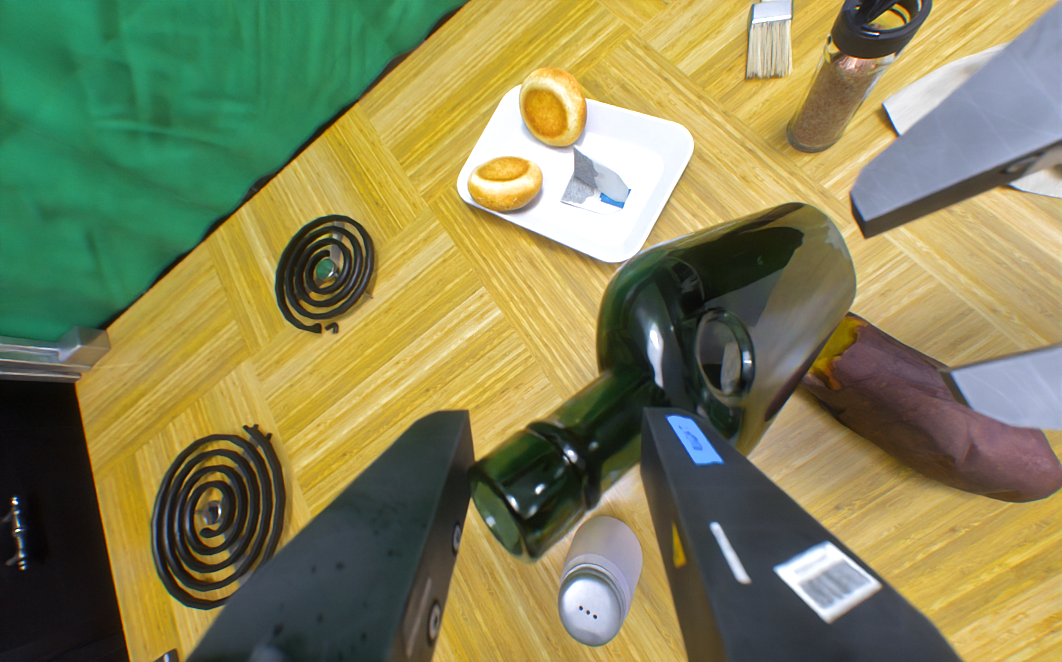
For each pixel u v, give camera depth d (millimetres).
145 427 526
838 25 256
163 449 508
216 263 551
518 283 411
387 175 494
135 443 525
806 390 318
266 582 78
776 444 317
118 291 562
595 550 270
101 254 520
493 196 379
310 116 530
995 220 305
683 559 82
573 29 457
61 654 656
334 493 423
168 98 428
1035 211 299
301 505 432
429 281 444
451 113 484
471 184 389
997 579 265
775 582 71
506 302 411
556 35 462
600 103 398
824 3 378
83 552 744
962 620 266
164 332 553
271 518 440
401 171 488
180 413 513
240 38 425
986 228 306
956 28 341
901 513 286
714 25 407
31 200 431
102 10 359
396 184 486
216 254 555
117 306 580
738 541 79
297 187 536
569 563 267
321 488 429
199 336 532
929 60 342
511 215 407
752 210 359
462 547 372
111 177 462
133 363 559
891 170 114
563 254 403
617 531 310
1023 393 96
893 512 287
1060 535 261
